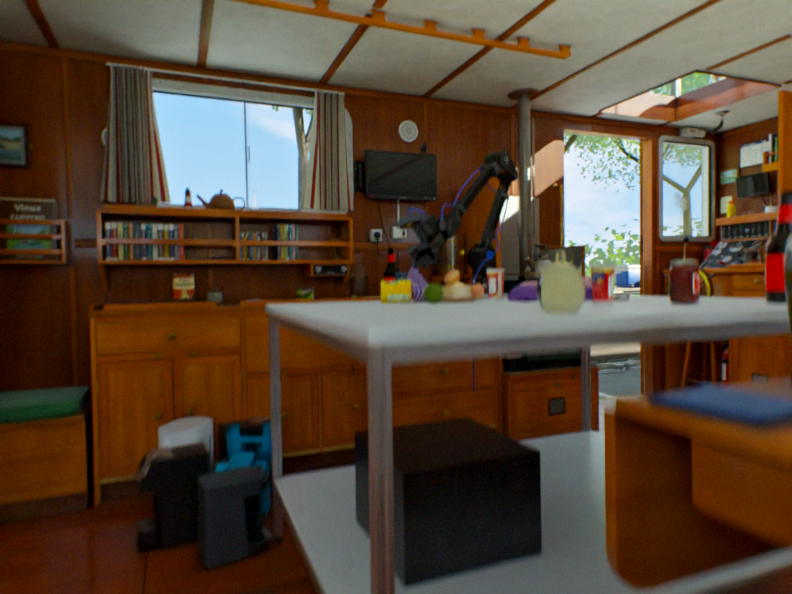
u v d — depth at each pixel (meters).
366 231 3.122
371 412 0.856
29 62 2.488
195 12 2.211
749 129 3.993
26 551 1.840
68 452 2.152
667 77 3.022
